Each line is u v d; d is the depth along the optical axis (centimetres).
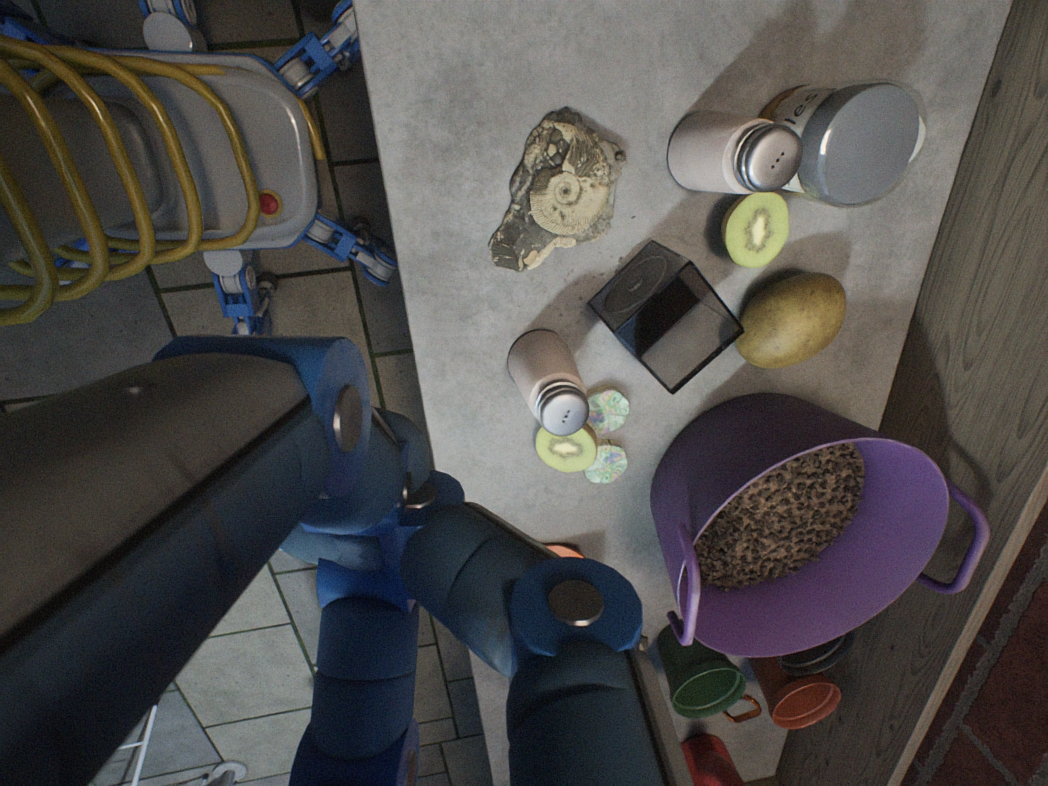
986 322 45.9
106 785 201.3
